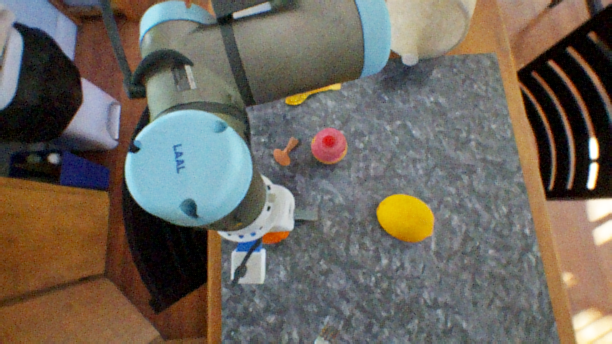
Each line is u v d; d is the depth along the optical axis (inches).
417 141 19.87
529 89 29.60
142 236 17.42
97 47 61.54
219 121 5.56
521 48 61.30
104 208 49.41
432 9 15.94
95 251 46.68
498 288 17.93
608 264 52.38
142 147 5.27
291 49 6.85
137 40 61.86
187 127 5.41
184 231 22.40
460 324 17.52
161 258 18.26
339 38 6.92
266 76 7.08
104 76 60.16
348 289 17.94
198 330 50.29
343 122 20.16
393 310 17.69
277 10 7.03
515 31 62.13
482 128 20.05
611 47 22.42
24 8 51.19
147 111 18.42
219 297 17.89
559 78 26.77
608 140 23.83
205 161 5.20
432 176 19.37
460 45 21.41
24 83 36.97
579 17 62.80
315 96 20.56
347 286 17.97
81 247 43.83
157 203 4.96
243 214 6.91
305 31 6.79
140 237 17.22
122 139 57.37
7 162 46.55
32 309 33.77
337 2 6.89
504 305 17.73
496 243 18.48
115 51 6.75
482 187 19.22
